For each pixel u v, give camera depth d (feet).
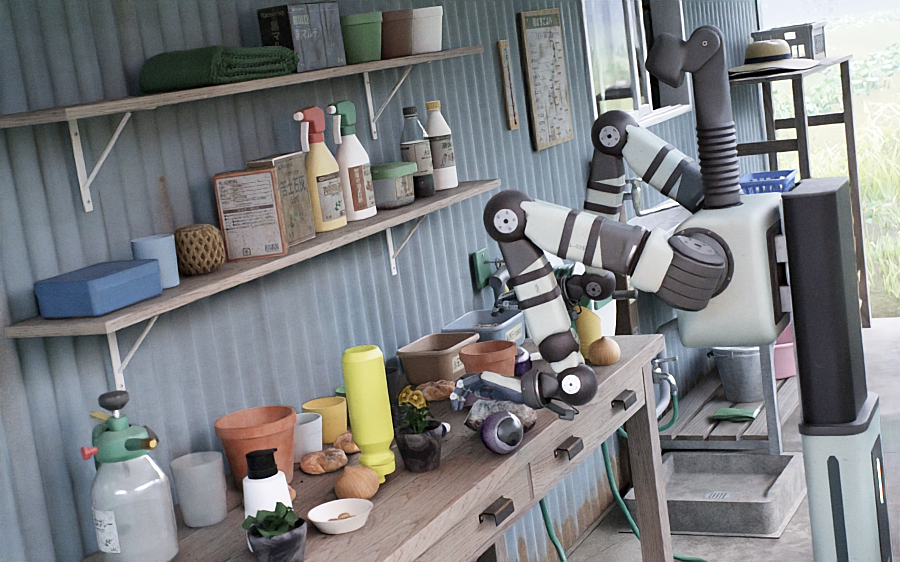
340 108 9.789
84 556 7.914
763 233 7.701
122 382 8.167
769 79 18.356
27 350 7.639
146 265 7.592
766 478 15.261
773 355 16.641
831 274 7.664
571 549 14.302
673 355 17.556
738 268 7.695
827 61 19.979
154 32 8.686
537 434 8.984
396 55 10.437
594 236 7.503
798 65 18.863
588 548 14.267
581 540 14.511
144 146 8.591
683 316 7.914
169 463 8.599
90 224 8.109
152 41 8.686
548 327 7.677
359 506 7.853
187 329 8.816
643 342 11.086
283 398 9.817
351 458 9.018
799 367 7.867
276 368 9.671
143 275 7.562
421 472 8.526
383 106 10.835
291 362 9.832
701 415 16.332
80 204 8.072
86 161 8.069
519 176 13.573
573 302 9.289
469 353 10.169
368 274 10.863
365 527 7.686
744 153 18.805
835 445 7.795
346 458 8.856
